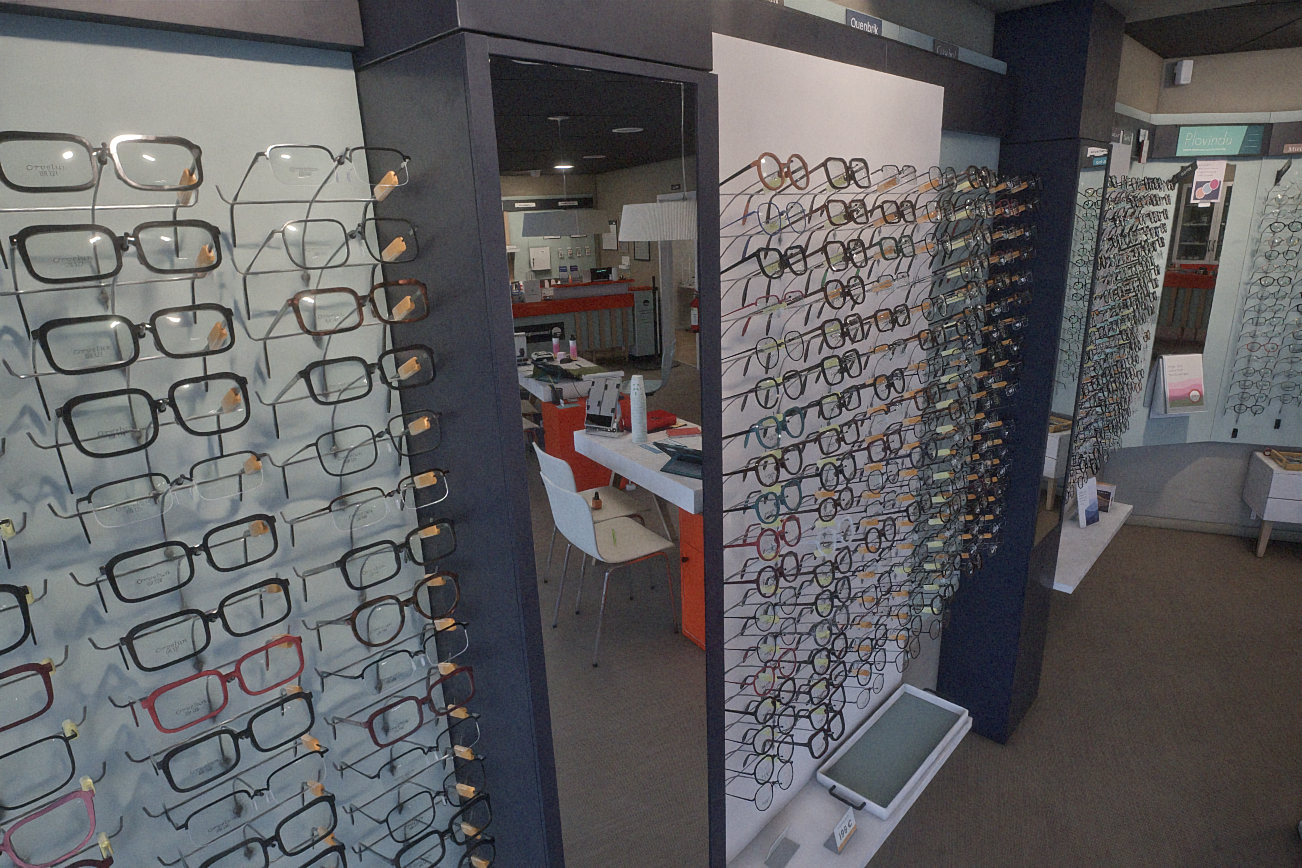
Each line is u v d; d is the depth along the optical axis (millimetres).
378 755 936
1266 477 3637
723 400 1167
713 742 1121
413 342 818
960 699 2594
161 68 644
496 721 902
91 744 697
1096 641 3086
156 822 752
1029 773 2386
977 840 2142
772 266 1041
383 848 966
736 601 1387
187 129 667
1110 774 2362
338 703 882
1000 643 2438
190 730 762
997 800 2284
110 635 693
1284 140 3375
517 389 733
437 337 778
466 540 842
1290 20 2817
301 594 825
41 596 610
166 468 704
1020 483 2267
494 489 770
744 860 1559
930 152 1645
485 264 683
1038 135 2004
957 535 2051
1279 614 3211
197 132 673
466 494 816
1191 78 3504
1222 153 3386
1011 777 2373
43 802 676
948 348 2058
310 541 822
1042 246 2064
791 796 1713
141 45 630
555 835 894
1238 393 3759
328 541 837
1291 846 2057
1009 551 2343
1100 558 3801
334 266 649
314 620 841
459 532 849
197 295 697
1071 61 1907
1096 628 3180
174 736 751
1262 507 3654
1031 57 1969
